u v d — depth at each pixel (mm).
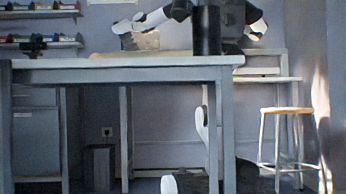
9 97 1225
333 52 2567
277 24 3508
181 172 2556
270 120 3501
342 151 2562
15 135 2783
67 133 2834
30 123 2785
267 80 2902
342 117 2564
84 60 1271
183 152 3490
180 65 1299
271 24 3508
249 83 3415
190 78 1312
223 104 1307
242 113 3498
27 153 2783
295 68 3233
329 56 2566
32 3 3349
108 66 1278
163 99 3492
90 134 3483
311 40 2854
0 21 3483
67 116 2846
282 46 3507
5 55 3481
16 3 3375
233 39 2366
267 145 3498
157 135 3489
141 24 2536
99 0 3492
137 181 3298
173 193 2454
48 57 3485
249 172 2102
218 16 1407
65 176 2811
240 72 3245
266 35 3507
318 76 2737
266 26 2718
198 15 1397
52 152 2785
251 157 3496
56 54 3486
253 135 3498
